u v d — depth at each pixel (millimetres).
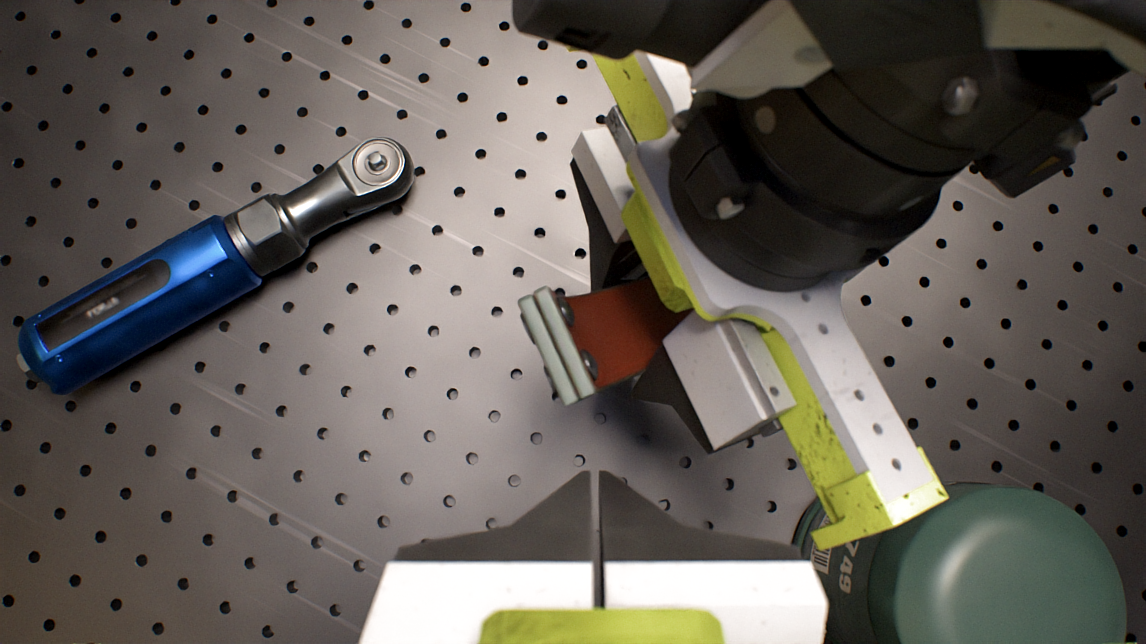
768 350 227
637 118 259
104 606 414
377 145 430
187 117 459
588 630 115
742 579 143
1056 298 455
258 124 460
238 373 436
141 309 398
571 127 464
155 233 447
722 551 154
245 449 429
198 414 432
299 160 457
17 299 439
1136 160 470
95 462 426
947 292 454
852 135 170
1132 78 479
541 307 220
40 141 455
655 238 227
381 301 444
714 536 161
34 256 444
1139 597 428
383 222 452
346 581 419
